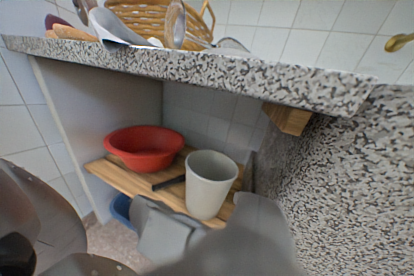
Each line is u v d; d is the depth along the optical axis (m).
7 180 0.097
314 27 0.449
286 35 0.488
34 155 0.398
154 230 0.073
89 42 0.178
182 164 0.631
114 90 0.518
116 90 0.525
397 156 0.099
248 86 0.120
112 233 0.662
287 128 0.163
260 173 0.382
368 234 0.133
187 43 0.375
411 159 0.095
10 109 0.329
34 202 0.168
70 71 0.376
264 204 0.079
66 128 0.410
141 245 0.073
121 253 0.595
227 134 0.757
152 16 0.334
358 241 0.141
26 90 0.344
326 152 0.137
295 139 0.202
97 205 0.608
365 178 0.115
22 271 0.089
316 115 0.159
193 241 0.070
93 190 0.566
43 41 0.219
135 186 0.448
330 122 0.134
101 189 0.603
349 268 0.161
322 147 0.141
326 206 0.144
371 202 0.119
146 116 0.735
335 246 0.156
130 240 0.651
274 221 0.064
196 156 0.411
